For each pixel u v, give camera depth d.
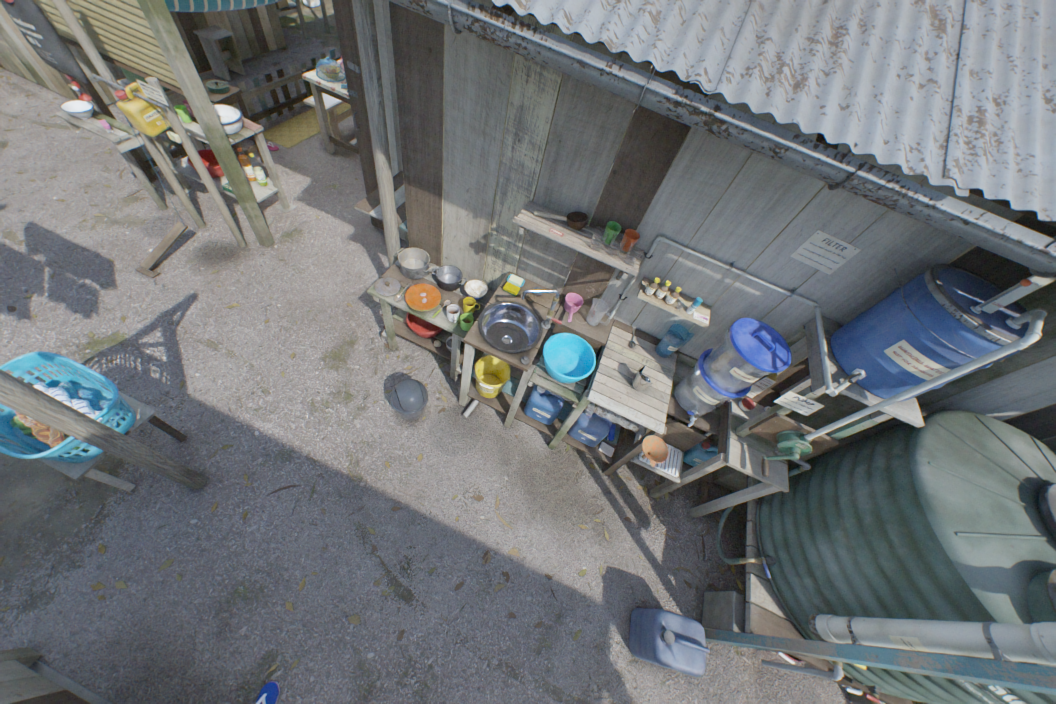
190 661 1.827
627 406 2.122
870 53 1.197
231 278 3.094
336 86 3.667
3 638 1.745
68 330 2.590
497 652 2.083
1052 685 0.984
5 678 1.496
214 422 2.452
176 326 2.764
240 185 2.872
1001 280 1.523
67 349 2.519
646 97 1.103
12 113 3.627
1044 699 1.280
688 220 1.830
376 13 2.305
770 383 2.190
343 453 2.508
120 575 1.948
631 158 1.720
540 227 1.956
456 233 2.479
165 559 2.020
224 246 3.253
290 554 2.143
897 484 1.600
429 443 2.664
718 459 2.099
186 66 2.244
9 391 1.229
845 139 1.082
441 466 2.591
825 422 2.463
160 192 3.456
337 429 2.587
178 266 3.055
